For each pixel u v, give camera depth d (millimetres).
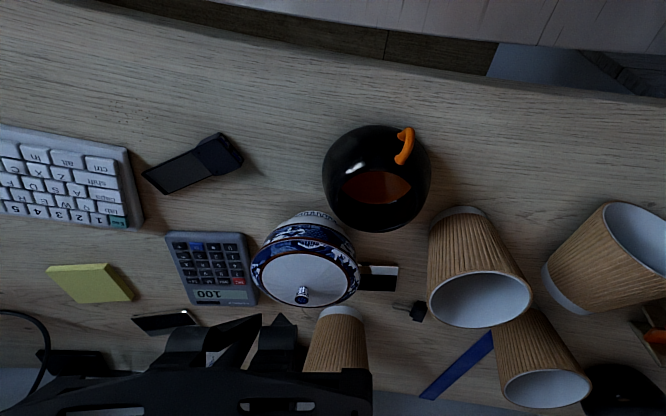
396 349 667
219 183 431
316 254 380
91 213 436
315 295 415
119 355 705
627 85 531
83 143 394
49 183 412
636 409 607
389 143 341
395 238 480
